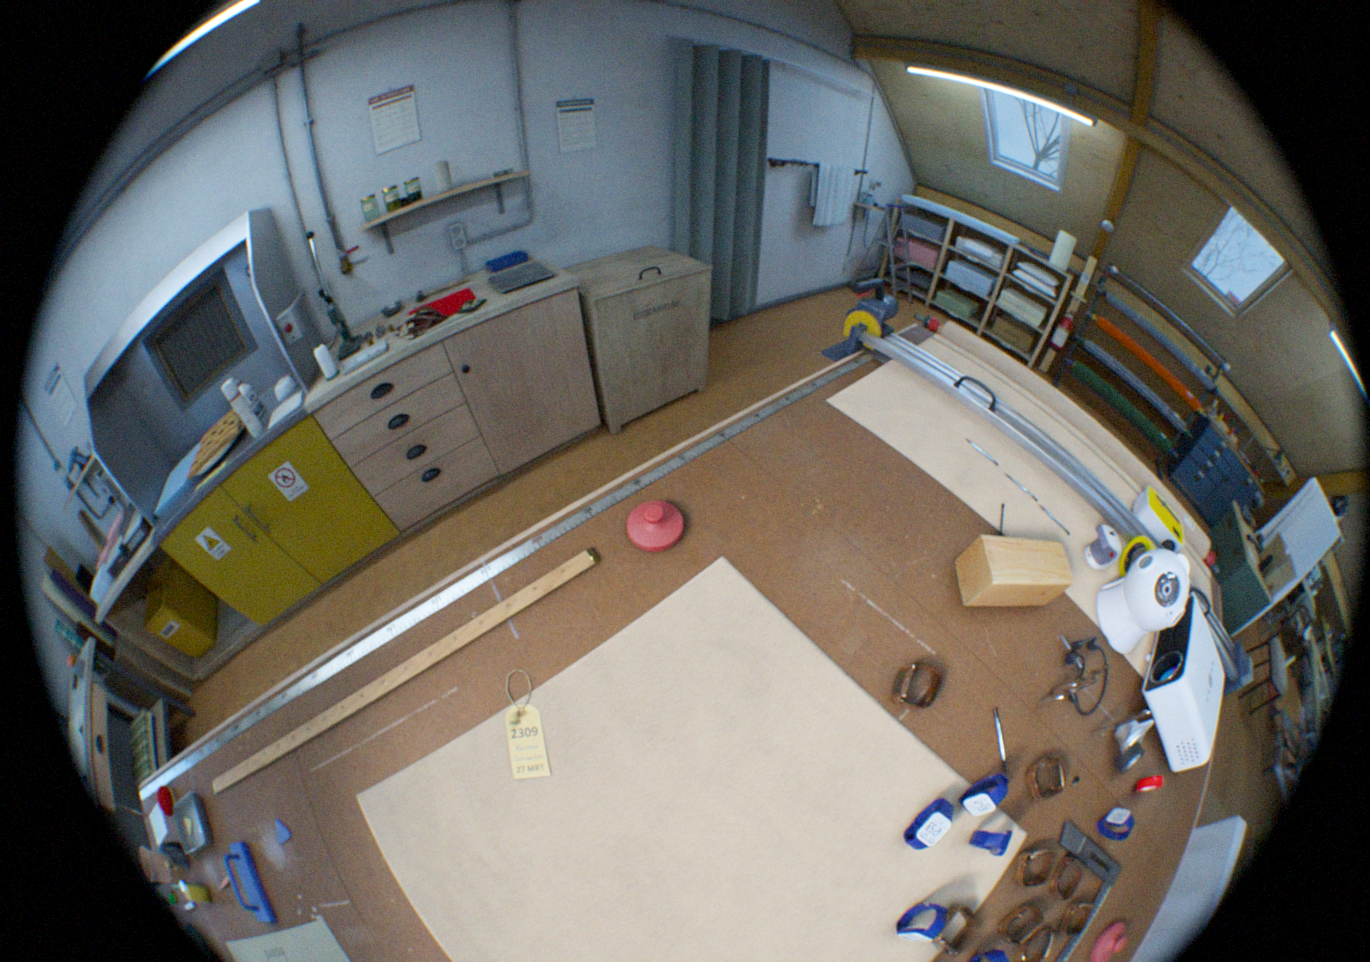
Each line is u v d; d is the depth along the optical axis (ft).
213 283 1.902
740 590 1.810
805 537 2.010
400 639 1.541
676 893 0.917
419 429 4.395
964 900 0.706
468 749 1.246
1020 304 8.852
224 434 2.455
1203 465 4.883
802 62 5.302
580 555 1.898
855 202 9.717
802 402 2.770
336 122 2.086
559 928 0.761
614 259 6.053
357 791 0.976
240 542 2.887
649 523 1.952
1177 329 5.087
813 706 1.436
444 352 4.054
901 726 1.337
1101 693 1.199
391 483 4.490
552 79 3.614
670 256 6.100
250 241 1.755
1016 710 1.284
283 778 0.850
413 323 3.897
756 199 7.365
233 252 1.939
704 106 5.017
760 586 1.827
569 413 6.036
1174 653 0.928
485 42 2.542
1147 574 1.171
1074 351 11.620
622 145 5.173
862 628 1.666
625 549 1.957
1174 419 5.490
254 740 0.909
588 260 6.088
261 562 3.269
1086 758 0.985
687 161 5.652
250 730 0.936
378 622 1.584
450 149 3.578
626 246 6.726
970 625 1.624
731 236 7.429
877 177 9.462
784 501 2.168
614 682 1.511
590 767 1.262
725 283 8.314
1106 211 4.615
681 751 1.324
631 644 1.628
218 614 3.374
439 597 1.717
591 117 4.469
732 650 1.616
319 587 4.432
